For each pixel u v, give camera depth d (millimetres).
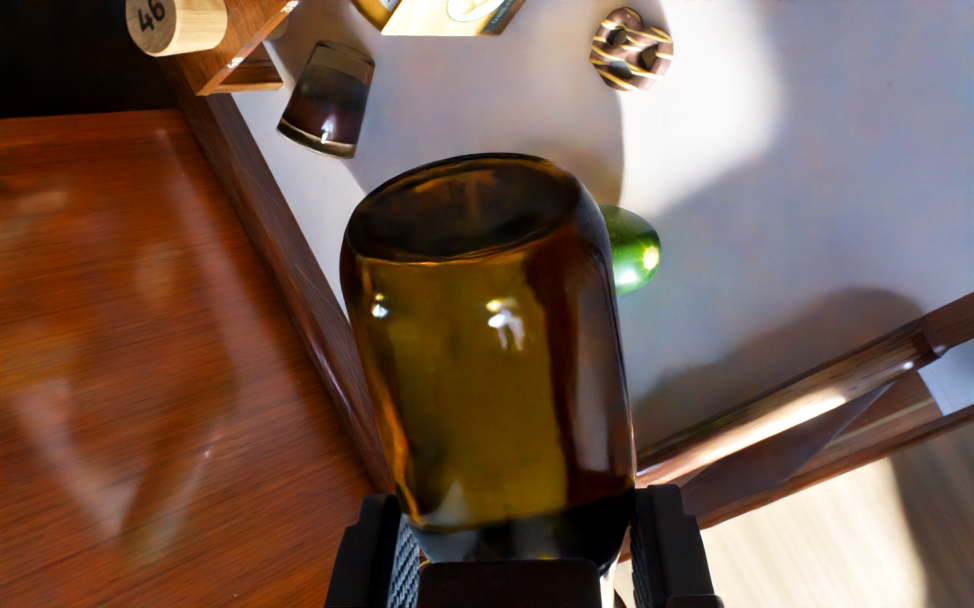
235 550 623
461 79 648
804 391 535
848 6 519
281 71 726
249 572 623
